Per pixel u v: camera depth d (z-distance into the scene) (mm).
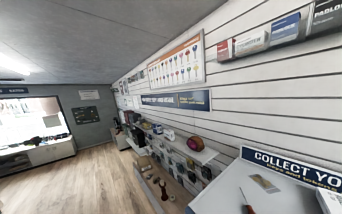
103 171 2096
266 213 330
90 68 1455
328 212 300
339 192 360
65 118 2854
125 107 2585
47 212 1387
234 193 401
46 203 1512
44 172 2183
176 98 960
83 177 1970
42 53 916
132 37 760
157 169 1552
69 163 2439
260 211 337
